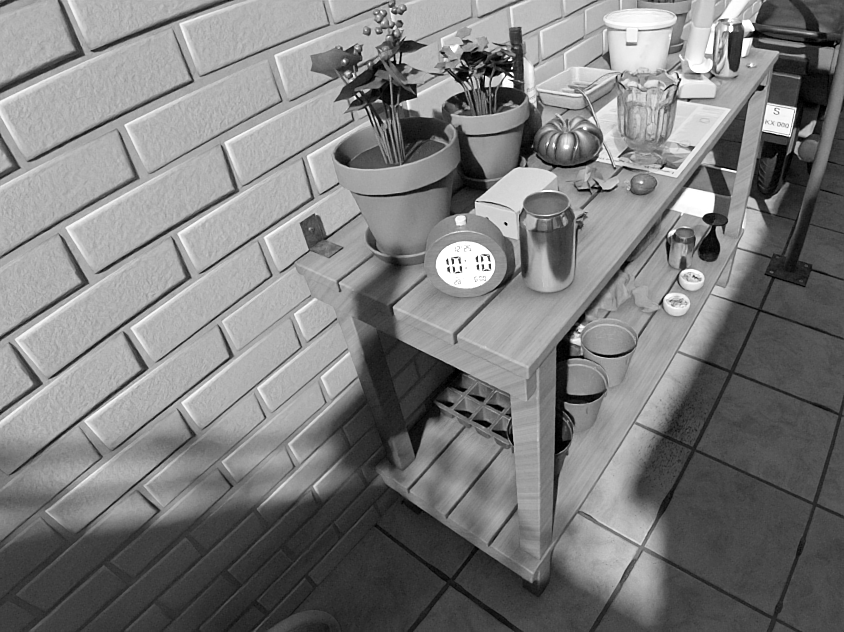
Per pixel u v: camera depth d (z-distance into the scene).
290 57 0.686
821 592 0.945
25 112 0.476
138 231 0.612
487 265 0.637
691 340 1.538
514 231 0.741
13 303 0.527
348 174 0.652
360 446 1.111
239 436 0.847
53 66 0.482
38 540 0.628
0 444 0.557
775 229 1.867
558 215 0.579
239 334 0.782
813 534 1.039
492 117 0.769
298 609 1.137
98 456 0.665
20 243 0.516
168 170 0.618
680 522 1.134
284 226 0.778
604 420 1.150
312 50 0.707
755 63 1.165
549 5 1.097
